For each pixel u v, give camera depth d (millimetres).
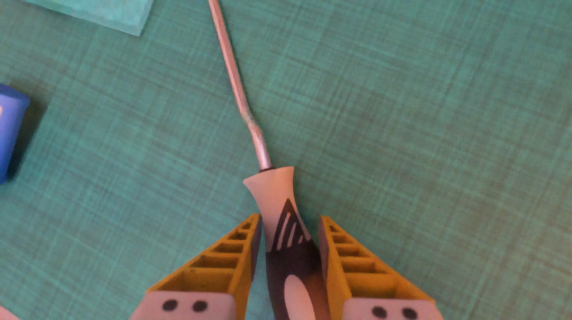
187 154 194
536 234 157
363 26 181
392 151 173
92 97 209
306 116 183
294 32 188
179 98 198
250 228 147
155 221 194
